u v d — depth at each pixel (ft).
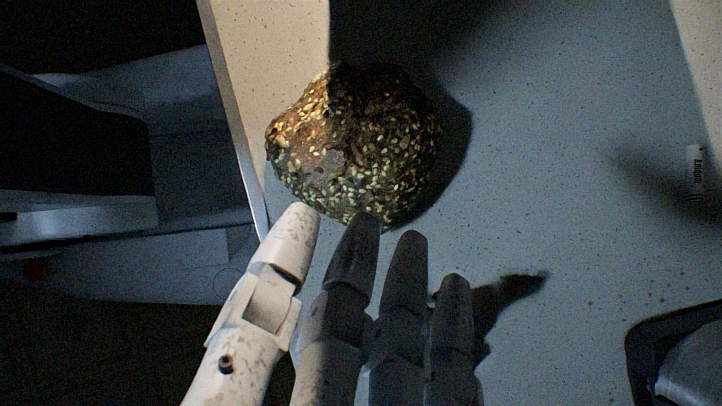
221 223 2.814
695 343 0.805
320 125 0.784
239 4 0.880
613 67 0.962
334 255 0.364
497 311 0.919
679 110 0.976
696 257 0.971
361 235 0.375
